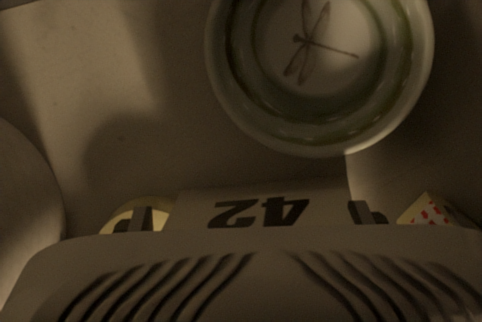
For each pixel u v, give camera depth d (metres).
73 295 0.111
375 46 0.310
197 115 0.334
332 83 0.316
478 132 0.326
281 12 0.309
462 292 0.111
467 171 0.331
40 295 0.111
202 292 0.111
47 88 0.335
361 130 0.311
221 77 0.306
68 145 0.343
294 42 0.312
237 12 0.306
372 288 0.112
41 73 0.334
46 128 0.341
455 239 0.122
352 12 0.307
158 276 0.113
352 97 0.316
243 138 0.335
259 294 0.111
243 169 0.339
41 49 0.330
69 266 0.116
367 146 0.309
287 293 0.111
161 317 0.110
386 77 0.311
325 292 0.111
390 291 0.111
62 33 0.327
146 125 0.337
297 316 0.110
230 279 0.114
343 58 0.313
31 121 0.341
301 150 0.311
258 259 0.116
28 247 0.305
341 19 0.308
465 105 0.323
